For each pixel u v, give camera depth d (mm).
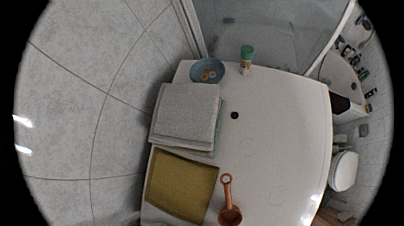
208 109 226
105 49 152
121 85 220
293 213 159
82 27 82
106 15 116
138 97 283
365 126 292
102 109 181
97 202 141
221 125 273
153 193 242
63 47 64
